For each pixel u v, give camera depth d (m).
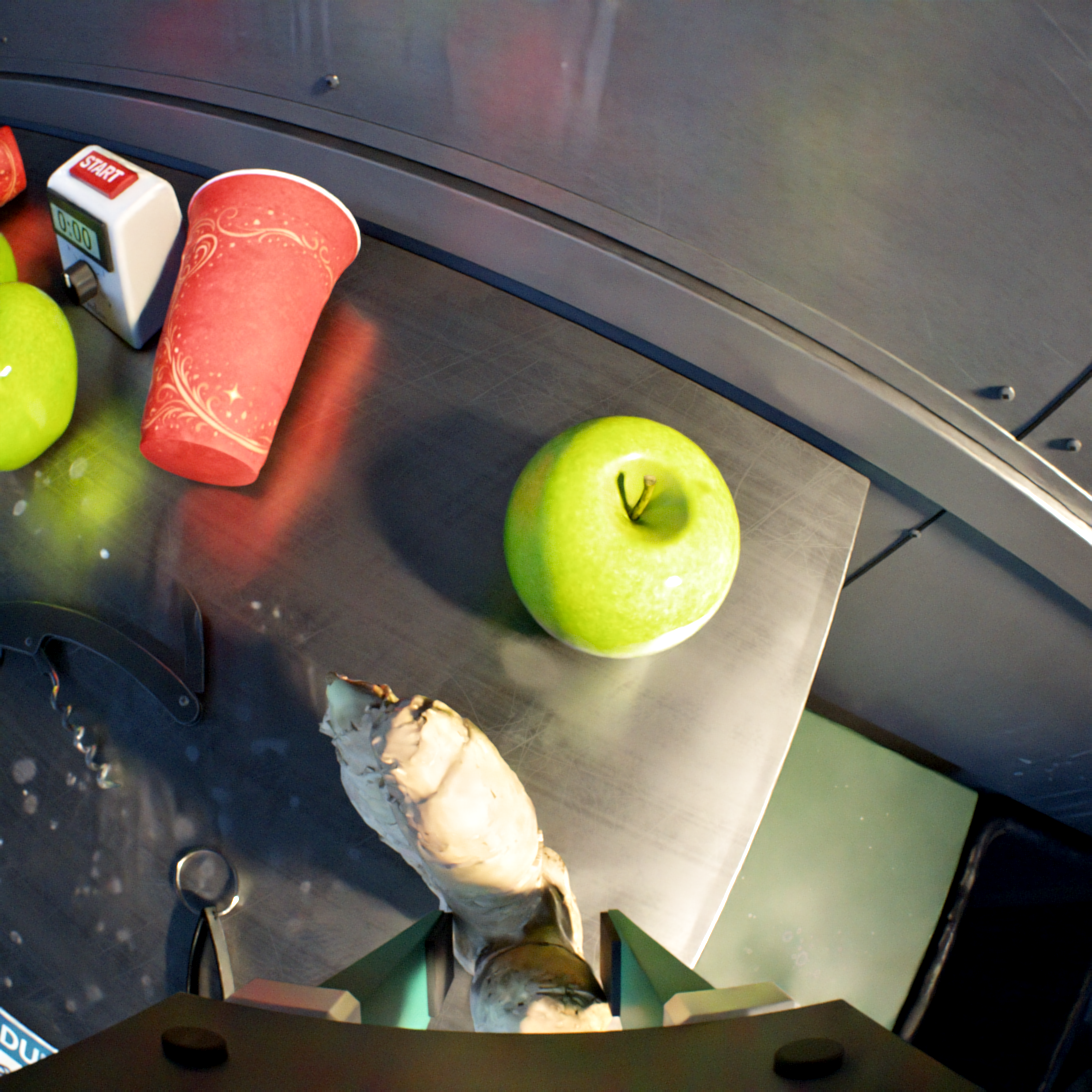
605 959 0.141
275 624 0.260
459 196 0.306
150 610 0.254
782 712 0.272
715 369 0.329
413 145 0.298
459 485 0.291
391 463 0.291
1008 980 0.597
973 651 0.420
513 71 0.244
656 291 0.305
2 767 0.219
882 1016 0.447
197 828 0.226
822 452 0.322
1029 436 0.267
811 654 0.282
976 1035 0.581
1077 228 0.178
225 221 0.244
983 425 0.277
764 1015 0.059
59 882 0.206
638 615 0.210
